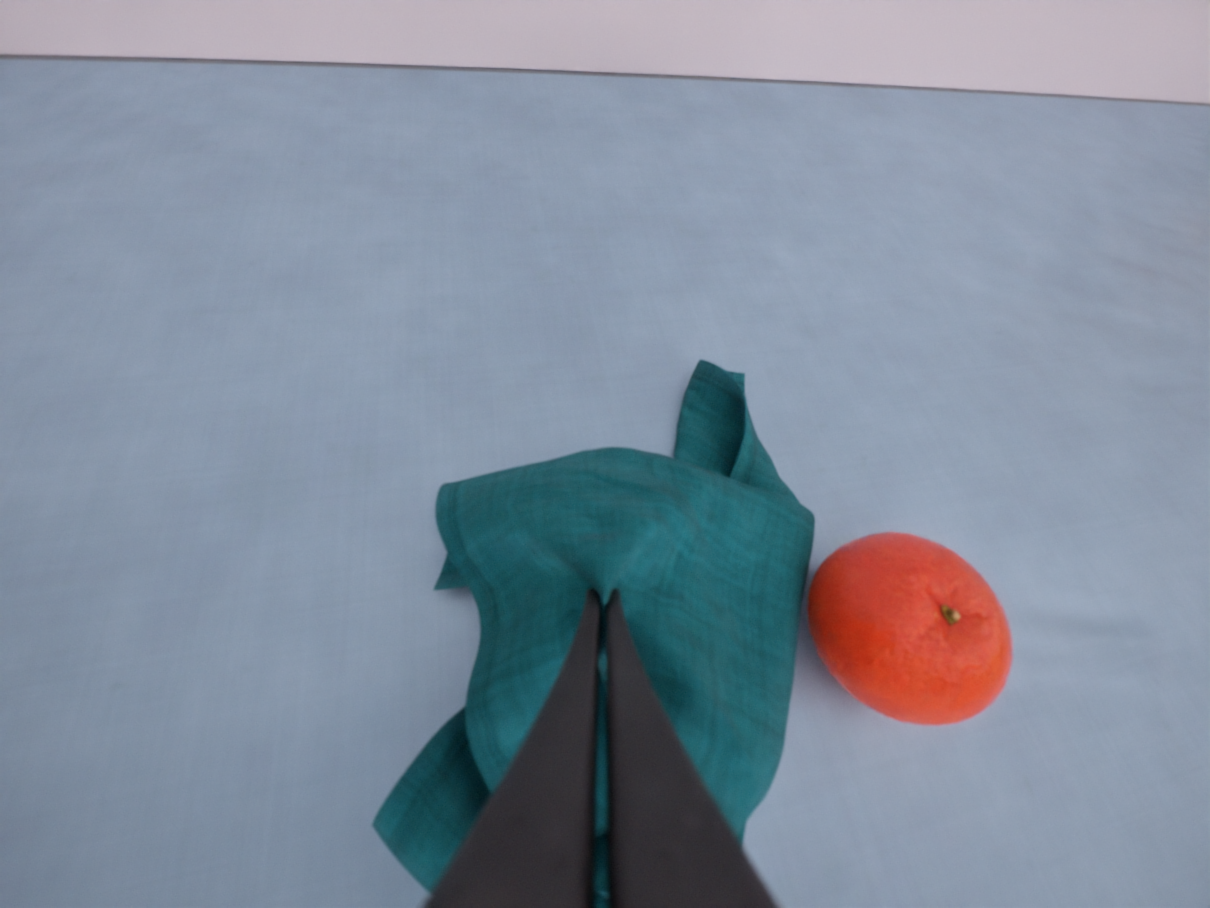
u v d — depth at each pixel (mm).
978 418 245
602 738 137
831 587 157
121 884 128
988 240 323
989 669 136
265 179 266
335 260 244
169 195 252
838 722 169
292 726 149
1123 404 263
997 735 173
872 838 154
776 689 149
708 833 55
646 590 141
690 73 380
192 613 161
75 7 280
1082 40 412
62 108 275
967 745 170
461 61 344
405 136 300
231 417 196
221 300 223
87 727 143
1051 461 237
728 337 251
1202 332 304
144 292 220
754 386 237
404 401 209
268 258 239
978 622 141
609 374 230
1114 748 176
